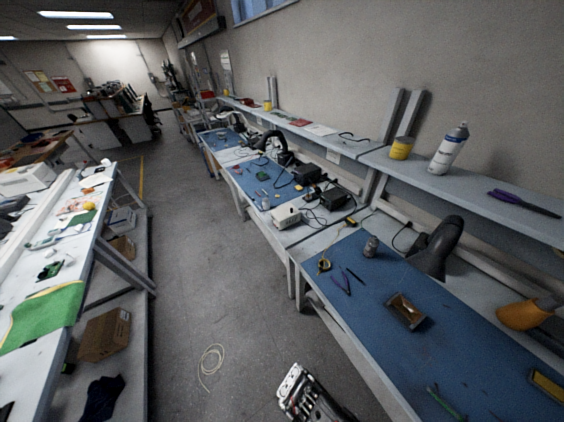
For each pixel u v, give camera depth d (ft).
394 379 2.034
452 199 2.097
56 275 3.358
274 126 6.687
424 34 2.474
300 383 3.797
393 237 3.341
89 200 5.192
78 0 9.854
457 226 2.032
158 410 4.002
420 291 2.733
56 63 22.210
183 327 5.209
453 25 2.228
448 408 1.826
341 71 3.734
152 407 4.043
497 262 2.740
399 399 1.928
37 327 2.661
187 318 5.385
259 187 5.196
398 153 2.744
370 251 3.083
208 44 10.023
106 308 5.120
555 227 1.656
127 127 17.044
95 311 5.077
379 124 3.471
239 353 4.667
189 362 4.596
